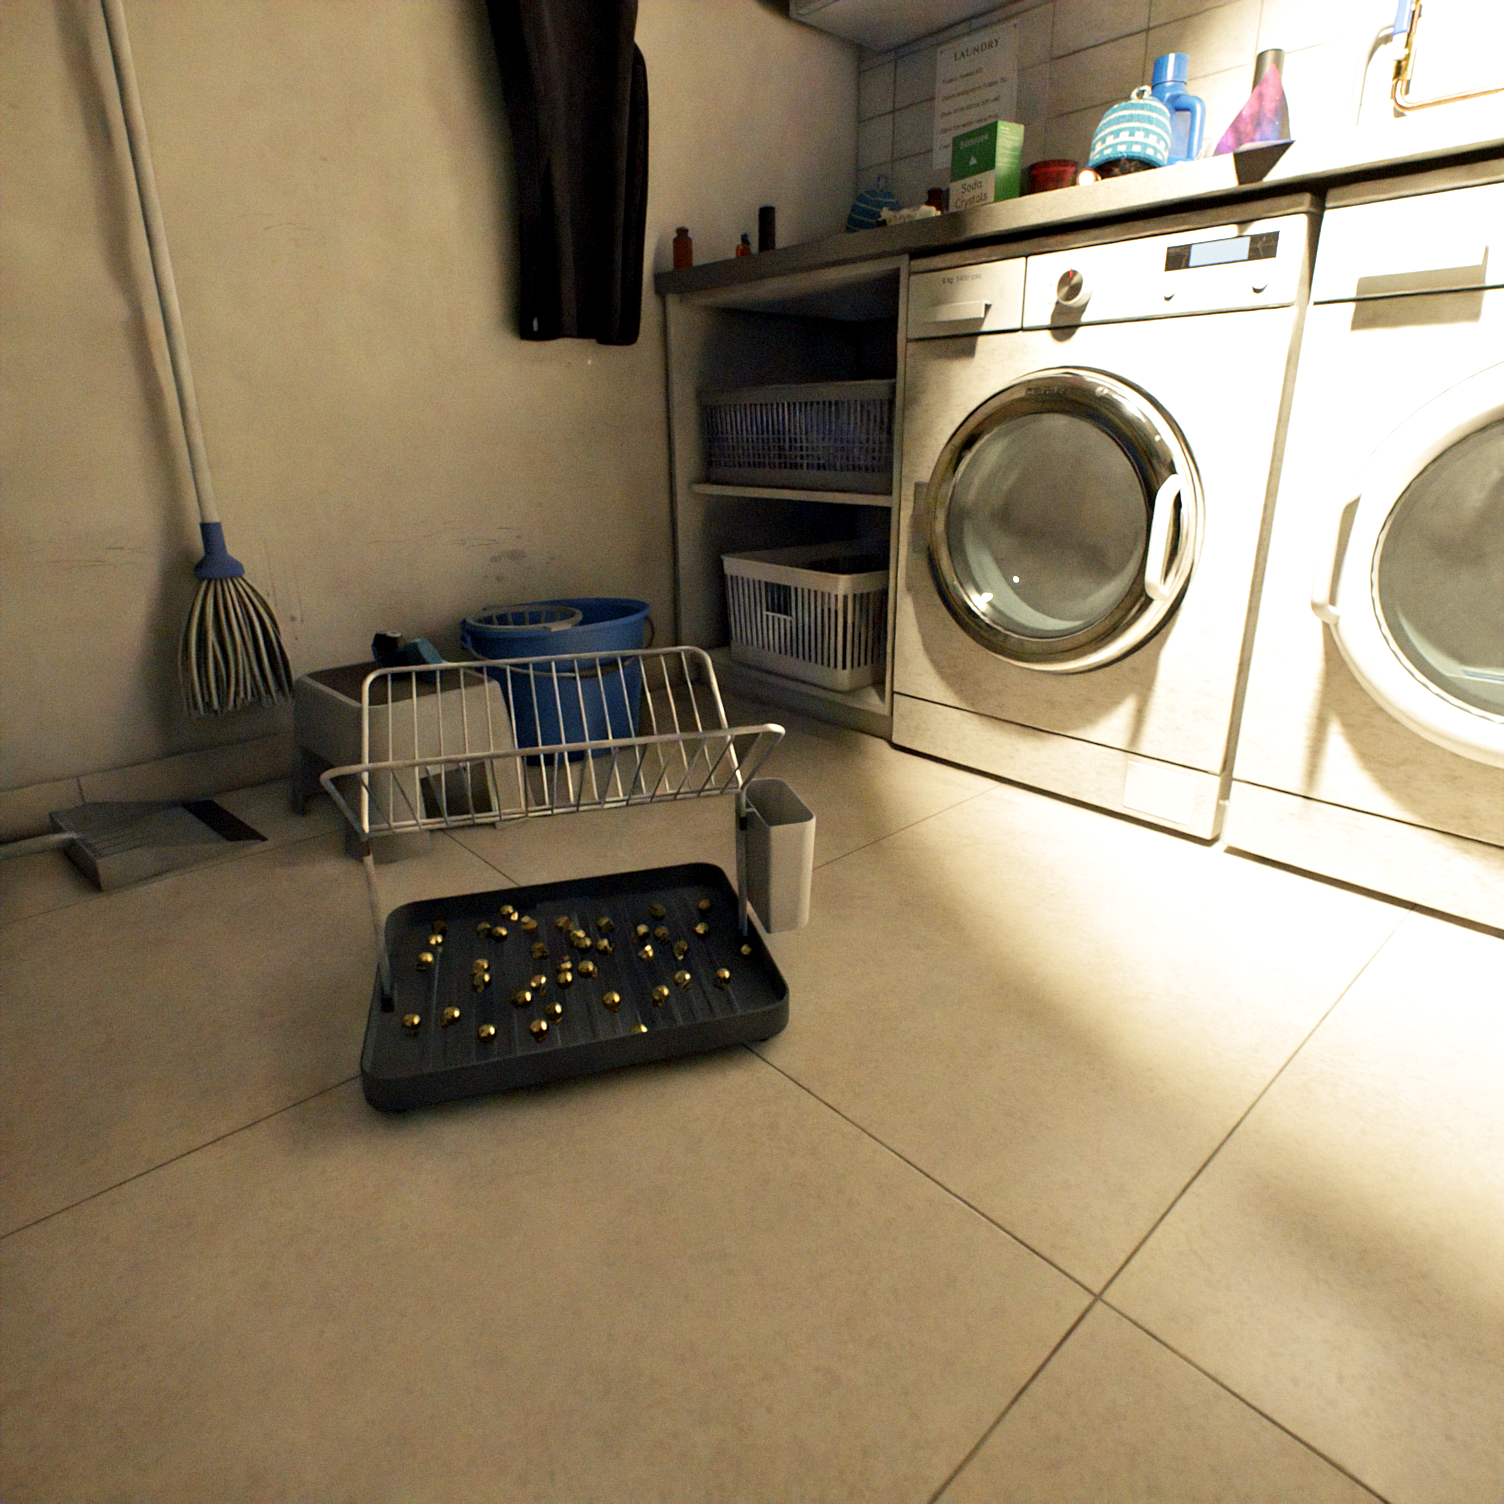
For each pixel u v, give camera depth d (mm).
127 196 1322
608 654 1069
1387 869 1162
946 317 1426
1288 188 1109
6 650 1342
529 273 1664
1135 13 1714
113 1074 885
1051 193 1268
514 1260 683
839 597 1783
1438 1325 628
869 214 2039
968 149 1571
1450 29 1398
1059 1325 630
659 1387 592
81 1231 711
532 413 1813
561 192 1648
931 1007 975
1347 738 1162
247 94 1390
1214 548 1233
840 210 2236
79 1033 946
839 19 1953
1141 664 1343
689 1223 713
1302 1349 612
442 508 1733
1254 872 1262
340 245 1520
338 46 1456
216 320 1427
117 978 1040
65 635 1386
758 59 1985
